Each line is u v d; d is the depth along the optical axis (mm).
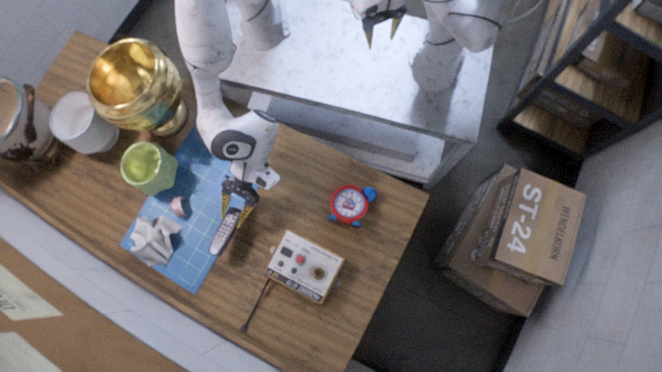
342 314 1105
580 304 1337
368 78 1295
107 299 847
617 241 1285
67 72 1317
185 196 1193
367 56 1314
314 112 1793
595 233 1460
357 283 1123
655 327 913
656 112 1271
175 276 1140
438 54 1096
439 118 1256
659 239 1059
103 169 1226
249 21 1198
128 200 1199
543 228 1336
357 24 1344
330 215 1116
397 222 1159
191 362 772
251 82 1305
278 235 1161
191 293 1130
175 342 832
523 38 2133
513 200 1363
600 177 1613
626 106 1433
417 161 1831
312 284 1066
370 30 900
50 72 1321
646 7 1027
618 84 1405
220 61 765
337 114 1787
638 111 1427
